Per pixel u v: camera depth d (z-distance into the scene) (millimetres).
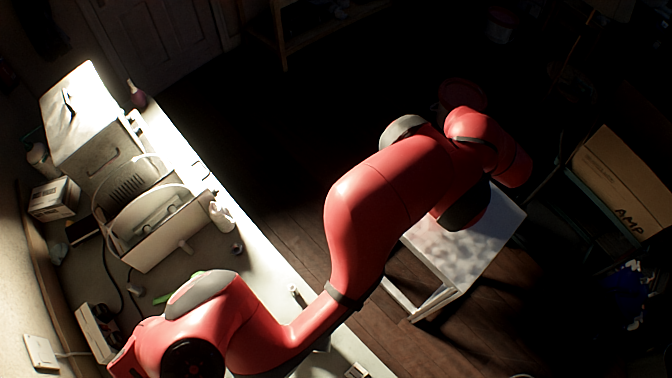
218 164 2050
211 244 853
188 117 2246
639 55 1971
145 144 917
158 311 771
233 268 823
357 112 2209
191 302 362
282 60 2288
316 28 2364
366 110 2216
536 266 1689
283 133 2143
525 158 695
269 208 1903
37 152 831
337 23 2392
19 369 429
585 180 1038
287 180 1983
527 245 1573
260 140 2123
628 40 2251
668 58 1798
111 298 783
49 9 1267
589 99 1121
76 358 631
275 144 2104
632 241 937
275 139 2123
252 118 2211
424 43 2571
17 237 722
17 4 1019
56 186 855
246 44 2551
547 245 1566
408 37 2609
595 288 1415
